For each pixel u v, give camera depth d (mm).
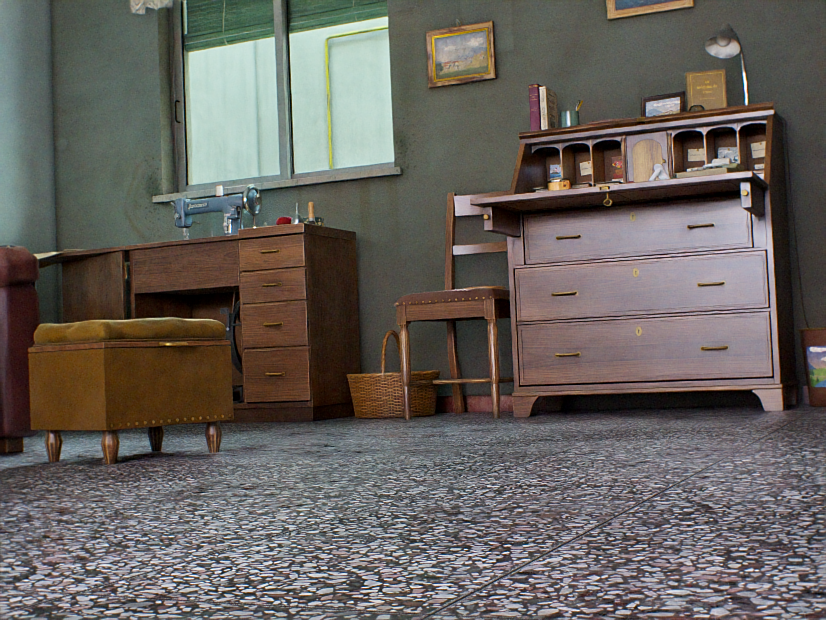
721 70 4423
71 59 5824
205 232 5476
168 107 5656
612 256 4194
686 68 4564
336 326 4888
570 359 4253
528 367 4318
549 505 1770
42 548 1543
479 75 4913
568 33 4764
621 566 1240
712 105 4428
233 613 1088
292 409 4740
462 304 4391
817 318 4349
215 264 4873
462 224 4944
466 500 1879
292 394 4689
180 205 5207
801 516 1531
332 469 2534
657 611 1017
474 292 4371
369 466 2568
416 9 5047
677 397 4561
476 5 4932
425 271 5011
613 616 1007
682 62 4571
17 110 5642
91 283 5224
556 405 4657
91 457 3194
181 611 1106
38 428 3061
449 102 4977
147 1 5637
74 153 5805
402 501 1904
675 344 4097
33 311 3529
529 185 4568
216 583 1244
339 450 3077
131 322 2975
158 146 5595
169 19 5691
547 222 4296
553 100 4655
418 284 5023
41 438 4264
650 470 2213
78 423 2953
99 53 5752
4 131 5555
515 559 1314
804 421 3375
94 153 5753
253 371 4766
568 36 4764
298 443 3420
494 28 4897
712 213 4050
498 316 4350
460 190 4950
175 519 1793
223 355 3194
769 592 1071
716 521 1526
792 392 4285
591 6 4726
